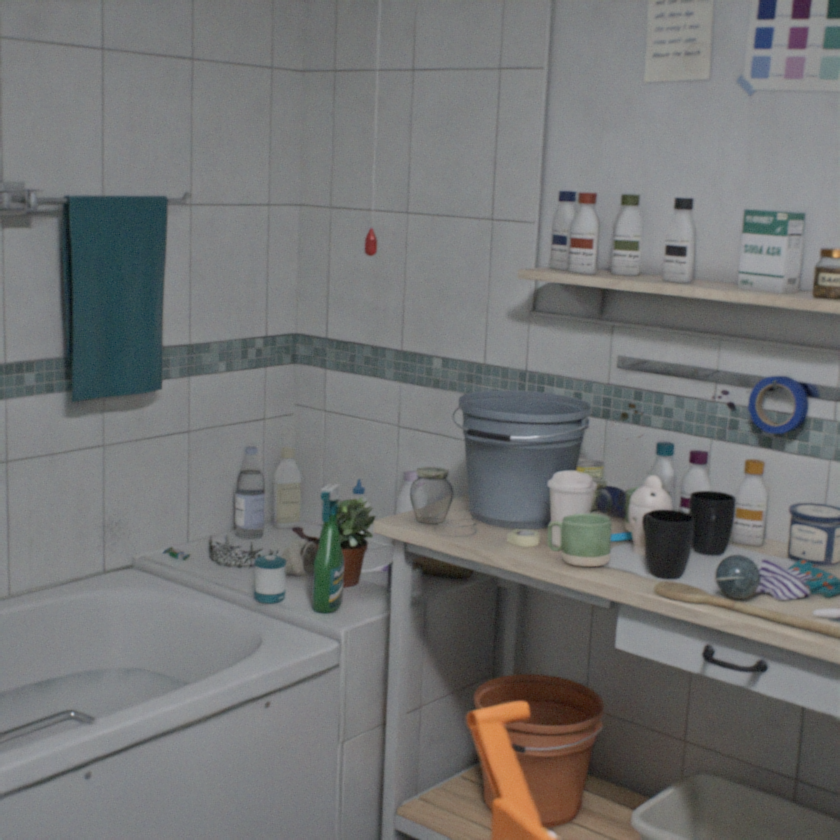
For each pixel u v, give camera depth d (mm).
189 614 2902
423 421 3198
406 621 2691
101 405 2994
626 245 2688
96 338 2862
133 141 2948
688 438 2740
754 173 2586
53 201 2732
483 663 3116
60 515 2954
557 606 3007
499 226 2983
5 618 2797
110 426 3022
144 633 2963
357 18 3179
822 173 2499
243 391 3327
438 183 3080
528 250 2940
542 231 2922
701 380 2698
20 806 2142
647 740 2894
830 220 2500
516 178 2937
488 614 3100
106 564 3076
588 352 2871
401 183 3153
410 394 3214
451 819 2724
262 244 3299
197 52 3048
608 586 2308
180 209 3081
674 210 2571
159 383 3016
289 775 2642
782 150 2544
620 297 2814
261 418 3391
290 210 3355
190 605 2906
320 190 3325
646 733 2893
